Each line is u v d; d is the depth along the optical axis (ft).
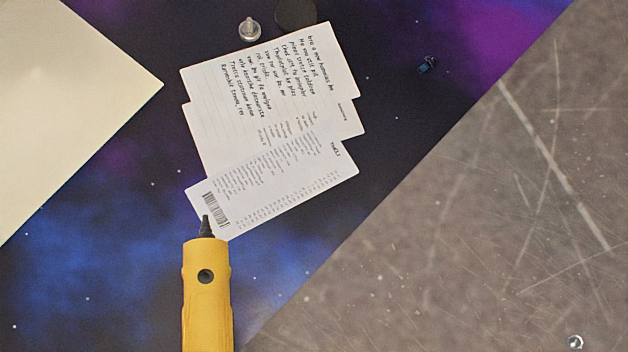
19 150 3.481
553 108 3.583
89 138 3.500
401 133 3.539
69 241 3.395
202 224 3.344
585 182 3.499
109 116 3.526
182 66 3.602
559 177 3.503
